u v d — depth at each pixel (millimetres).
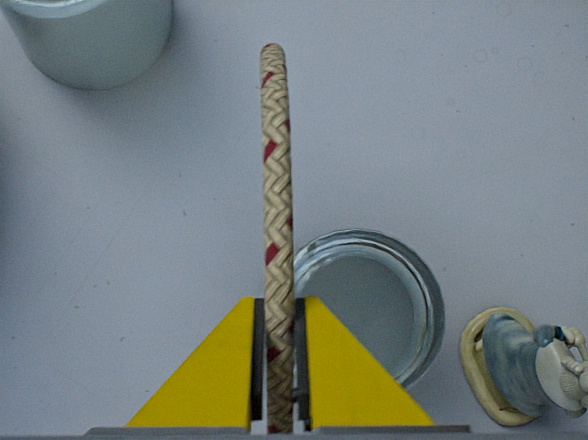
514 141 431
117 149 427
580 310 422
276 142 173
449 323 420
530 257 425
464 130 431
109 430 133
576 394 328
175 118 429
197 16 435
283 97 179
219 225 424
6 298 418
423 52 435
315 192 426
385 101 432
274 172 171
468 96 433
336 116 431
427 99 432
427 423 137
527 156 430
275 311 169
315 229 424
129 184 425
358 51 434
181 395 145
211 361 156
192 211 424
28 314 417
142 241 422
